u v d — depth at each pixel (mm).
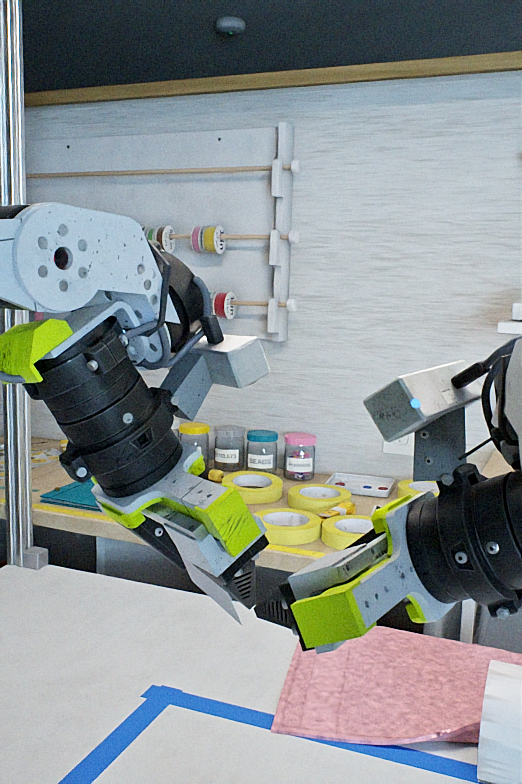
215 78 1626
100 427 430
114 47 3757
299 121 1587
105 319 434
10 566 1196
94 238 399
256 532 415
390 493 1527
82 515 1334
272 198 1618
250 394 1715
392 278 1555
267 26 3382
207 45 3683
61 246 386
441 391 385
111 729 774
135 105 1730
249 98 1622
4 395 1159
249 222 1646
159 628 999
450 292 1514
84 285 397
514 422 350
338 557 381
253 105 1621
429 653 943
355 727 782
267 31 3450
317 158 1582
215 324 472
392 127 1515
